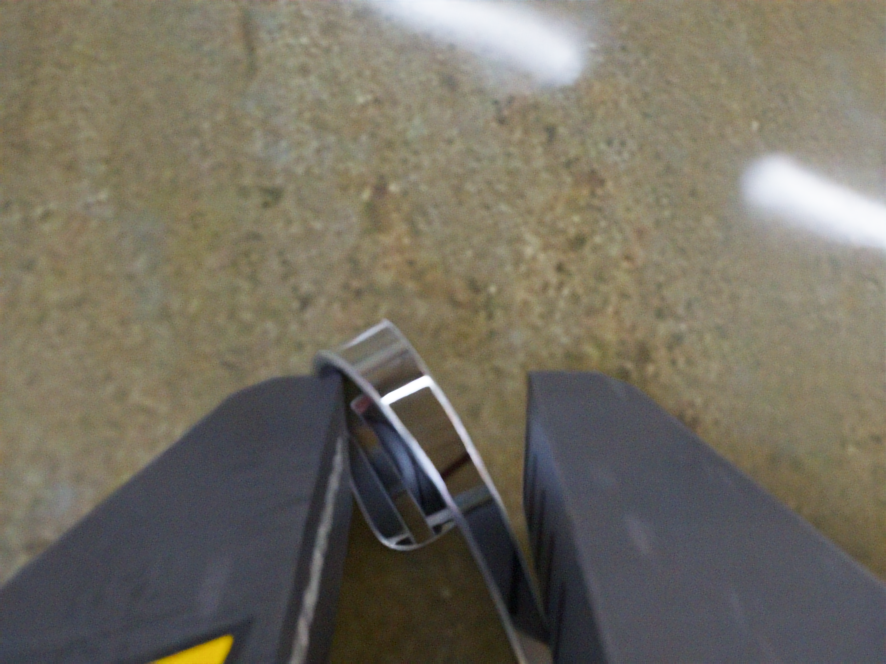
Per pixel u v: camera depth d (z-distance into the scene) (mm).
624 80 152
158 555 67
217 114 134
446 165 138
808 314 140
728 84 156
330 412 91
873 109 160
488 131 142
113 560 67
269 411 91
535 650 85
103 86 132
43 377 114
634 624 59
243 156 132
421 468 113
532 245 135
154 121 131
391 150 137
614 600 62
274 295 124
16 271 119
